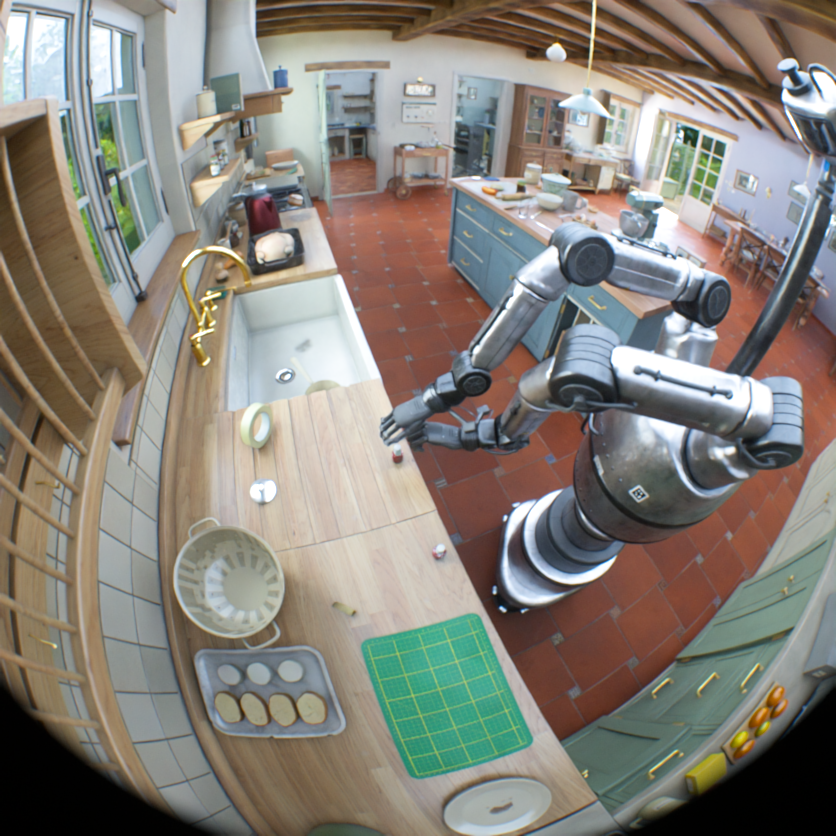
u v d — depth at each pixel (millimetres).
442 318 2760
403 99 4516
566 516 890
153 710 157
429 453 1811
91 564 147
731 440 313
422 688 385
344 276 3235
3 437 191
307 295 1553
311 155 4616
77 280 234
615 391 367
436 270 3366
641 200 1734
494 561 1334
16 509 166
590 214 2340
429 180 5084
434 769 224
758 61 1116
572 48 3323
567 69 4825
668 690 494
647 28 1768
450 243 3185
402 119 4695
